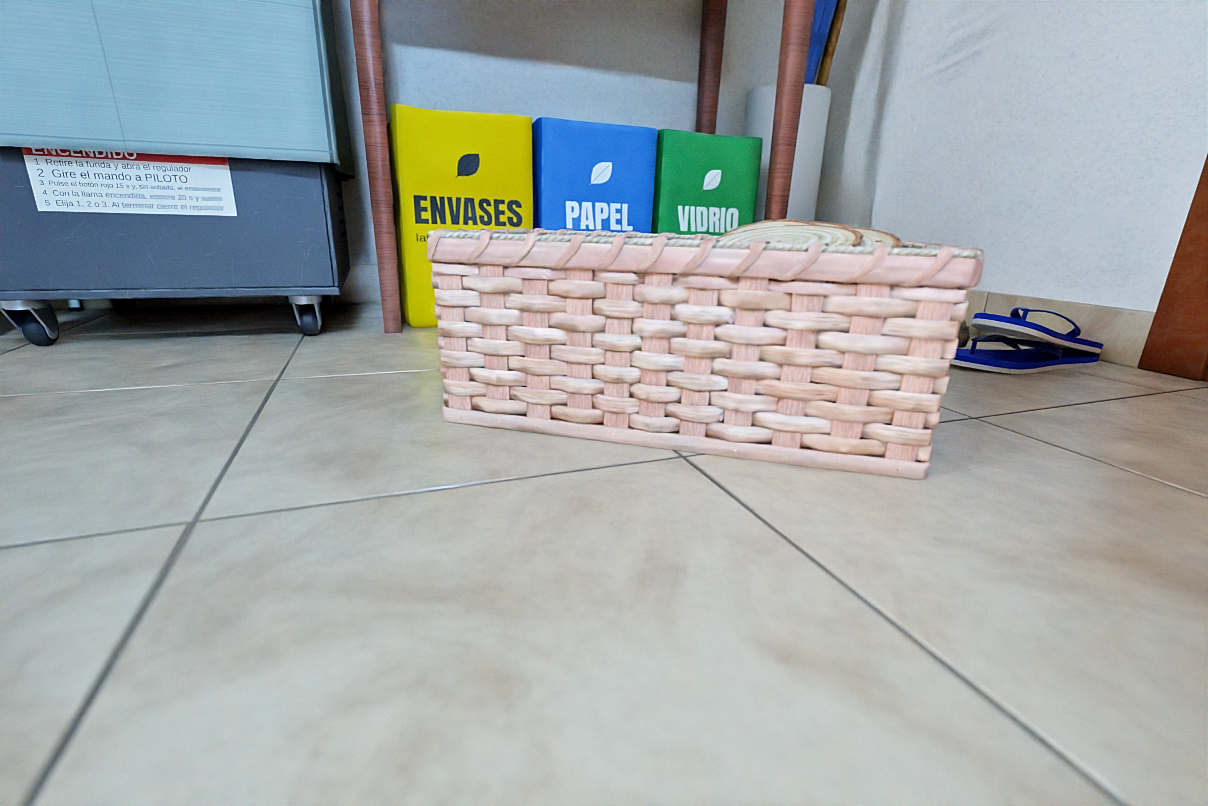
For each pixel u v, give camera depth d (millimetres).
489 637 256
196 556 309
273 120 698
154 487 384
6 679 225
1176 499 410
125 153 676
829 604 285
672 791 189
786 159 1060
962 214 1041
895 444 427
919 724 217
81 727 206
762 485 413
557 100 1223
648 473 427
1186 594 301
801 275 403
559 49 1195
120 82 641
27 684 223
